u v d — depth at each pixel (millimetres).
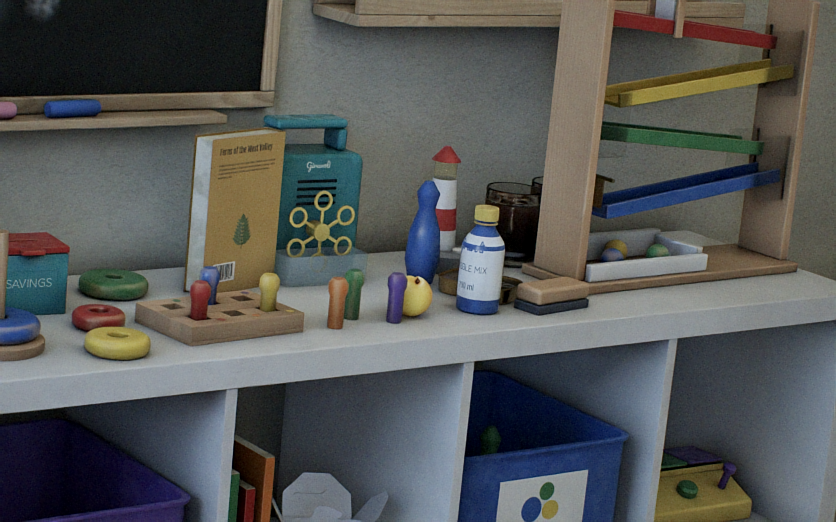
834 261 3805
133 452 2778
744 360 3395
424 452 2881
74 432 2845
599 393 3132
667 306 3028
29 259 2654
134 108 2887
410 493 2911
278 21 2987
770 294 3157
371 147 3154
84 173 2886
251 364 2602
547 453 2958
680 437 3520
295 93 3054
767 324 3119
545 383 3225
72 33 2812
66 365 2488
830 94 3698
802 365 3298
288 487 2947
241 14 2957
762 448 3375
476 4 3063
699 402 3480
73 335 2608
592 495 3025
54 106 2778
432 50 3177
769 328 3348
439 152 3086
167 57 2905
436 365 2772
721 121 3559
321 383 3060
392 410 2931
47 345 2558
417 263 3000
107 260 2939
